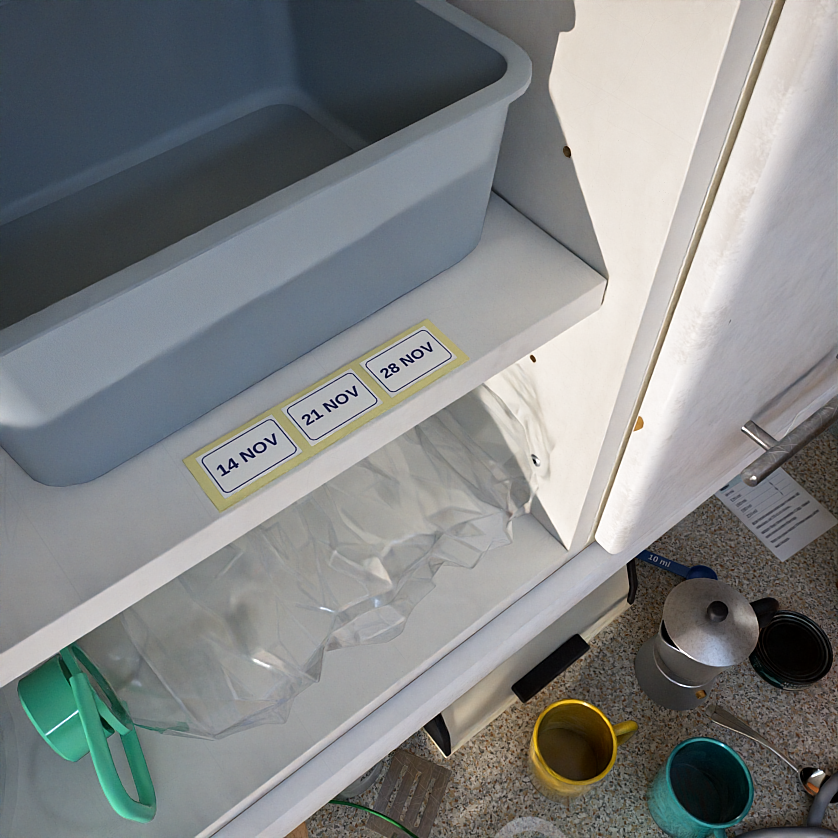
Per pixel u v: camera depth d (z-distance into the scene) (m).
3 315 0.333
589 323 0.376
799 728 0.901
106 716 0.402
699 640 0.797
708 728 0.902
